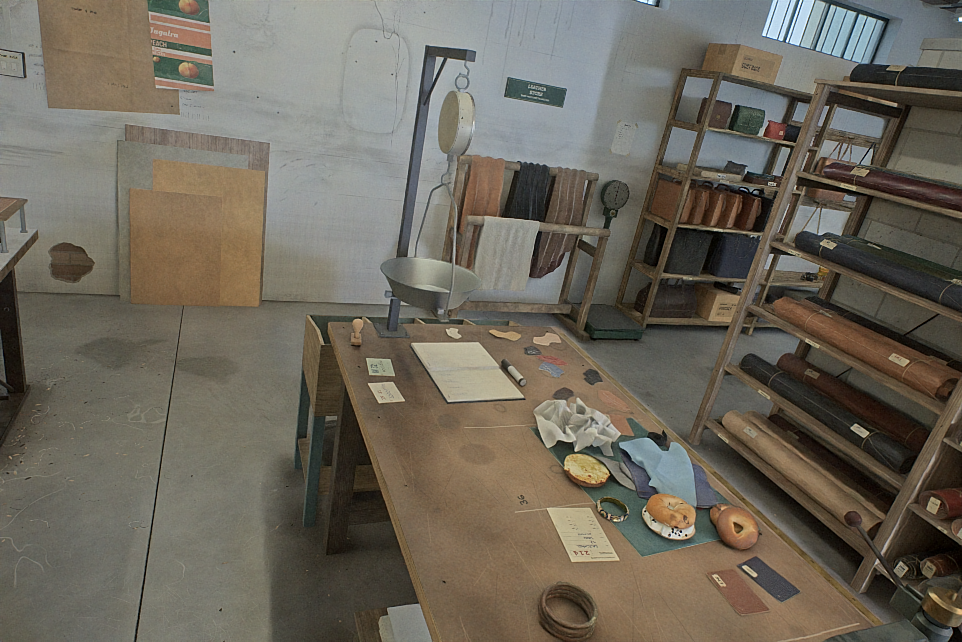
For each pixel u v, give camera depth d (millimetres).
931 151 2862
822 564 2648
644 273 4918
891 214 3025
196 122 3602
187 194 3693
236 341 3554
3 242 2218
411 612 1703
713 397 3303
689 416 3723
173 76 3448
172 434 2660
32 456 2379
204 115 3602
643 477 1429
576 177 4404
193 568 2032
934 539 2542
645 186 4884
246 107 3662
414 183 1784
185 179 3667
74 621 1784
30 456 2377
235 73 3570
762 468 2993
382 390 1608
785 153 5245
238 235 3873
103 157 3511
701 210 4689
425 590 1024
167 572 1999
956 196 2287
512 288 4230
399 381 1672
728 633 1058
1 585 1847
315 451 2172
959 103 2420
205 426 2755
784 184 2892
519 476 1369
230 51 3516
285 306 4142
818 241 2813
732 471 3224
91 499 2230
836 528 2636
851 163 5358
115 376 2993
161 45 3375
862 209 3114
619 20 4249
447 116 1470
